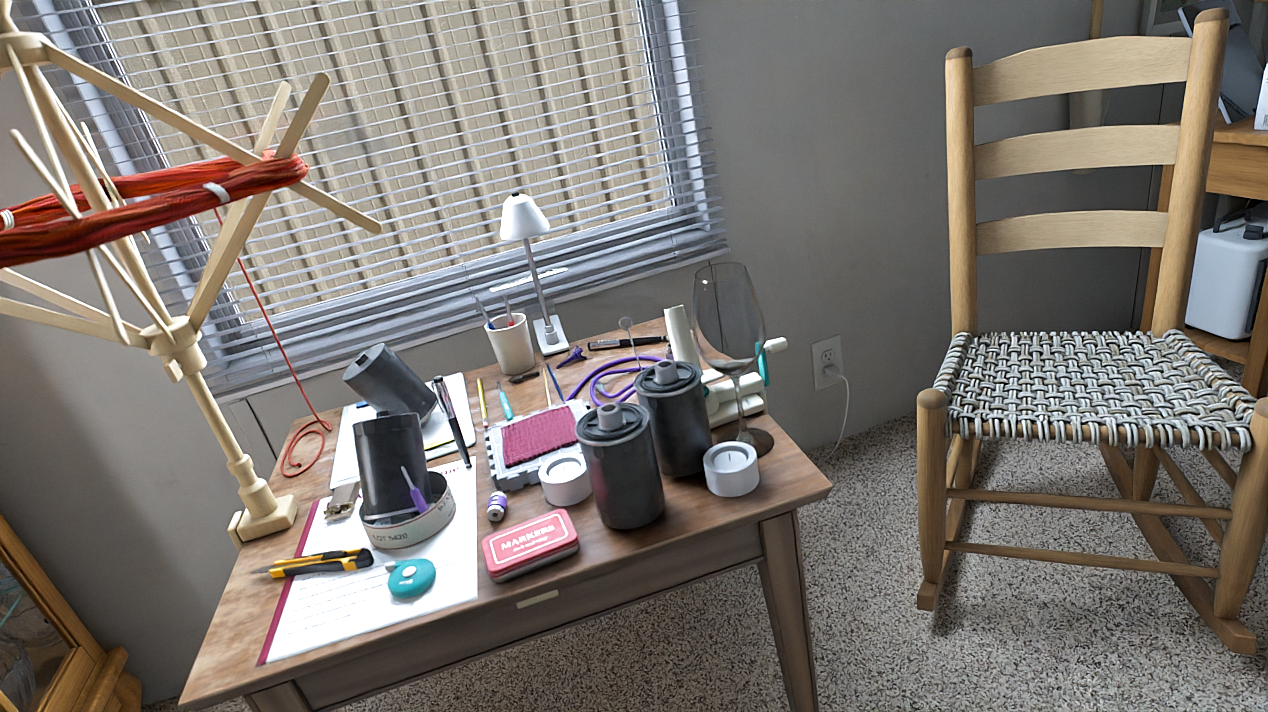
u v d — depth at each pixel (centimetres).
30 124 98.4
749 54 130.1
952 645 116.4
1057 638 114.1
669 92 134.5
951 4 140.6
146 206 59.1
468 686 126.1
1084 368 114.3
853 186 148.2
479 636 76.3
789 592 85.4
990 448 159.7
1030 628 116.1
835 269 154.4
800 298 154.0
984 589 125.1
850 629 122.8
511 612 76.2
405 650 74.4
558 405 103.9
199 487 124.5
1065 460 152.3
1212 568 102.6
